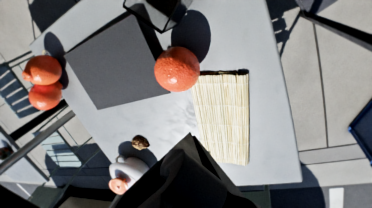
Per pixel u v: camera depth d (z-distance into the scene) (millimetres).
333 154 1195
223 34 323
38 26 1375
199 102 399
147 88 405
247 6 289
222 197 55
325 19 579
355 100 978
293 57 972
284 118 370
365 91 937
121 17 361
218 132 427
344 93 979
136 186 81
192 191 50
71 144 2147
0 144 957
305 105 1086
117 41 368
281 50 973
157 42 367
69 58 445
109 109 509
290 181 453
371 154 852
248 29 306
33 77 411
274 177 461
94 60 417
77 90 510
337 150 1170
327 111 1062
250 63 335
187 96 412
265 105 368
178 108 436
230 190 81
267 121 385
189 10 318
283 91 342
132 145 535
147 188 84
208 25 322
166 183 50
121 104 462
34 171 989
